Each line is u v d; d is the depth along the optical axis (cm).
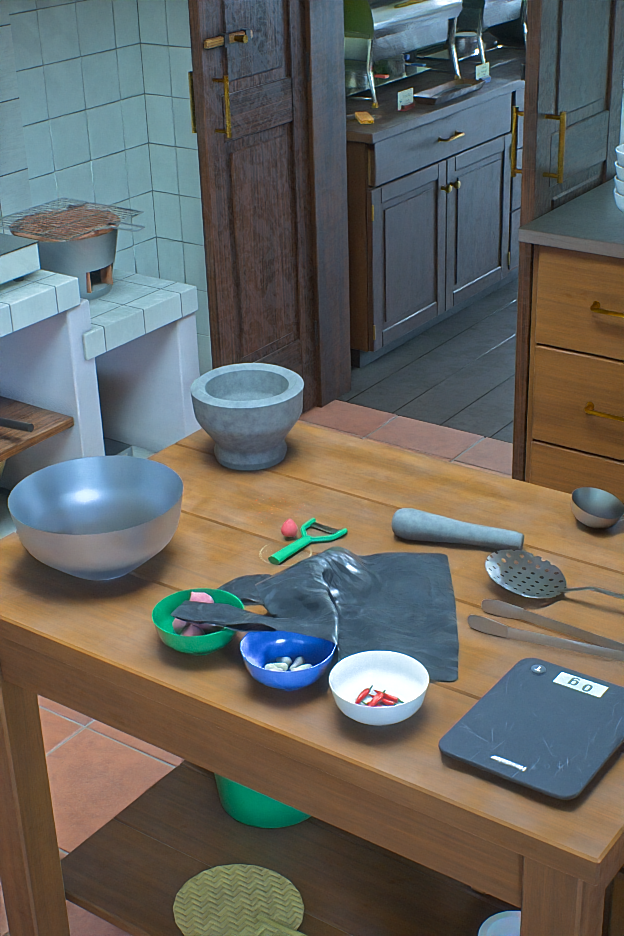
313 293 431.1
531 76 313.0
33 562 200.5
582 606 185.7
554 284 322.5
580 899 150.1
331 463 226.6
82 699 190.4
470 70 523.6
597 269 314.7
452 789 153.0
